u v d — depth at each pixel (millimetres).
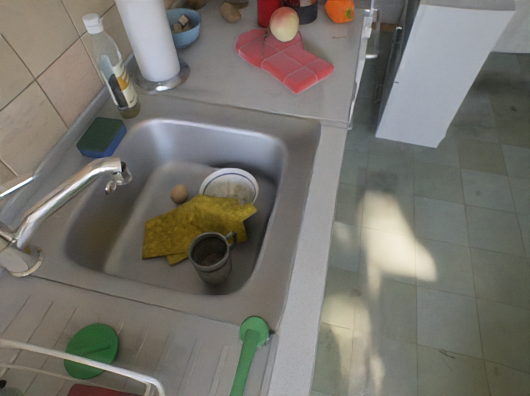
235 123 780
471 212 1692
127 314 529
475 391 1239
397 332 1360
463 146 1958
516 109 2143
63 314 530
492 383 1254
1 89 574
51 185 677
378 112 2139
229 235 692
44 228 619
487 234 1618
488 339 1341
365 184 1802
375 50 1305
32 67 620
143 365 486
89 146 695
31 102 630
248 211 746
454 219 1669
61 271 569
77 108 746
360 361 1299
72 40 697
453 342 1335
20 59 599
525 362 1297
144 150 822
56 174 694
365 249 1577
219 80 875
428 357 1305
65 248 606
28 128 634
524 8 2279
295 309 528
